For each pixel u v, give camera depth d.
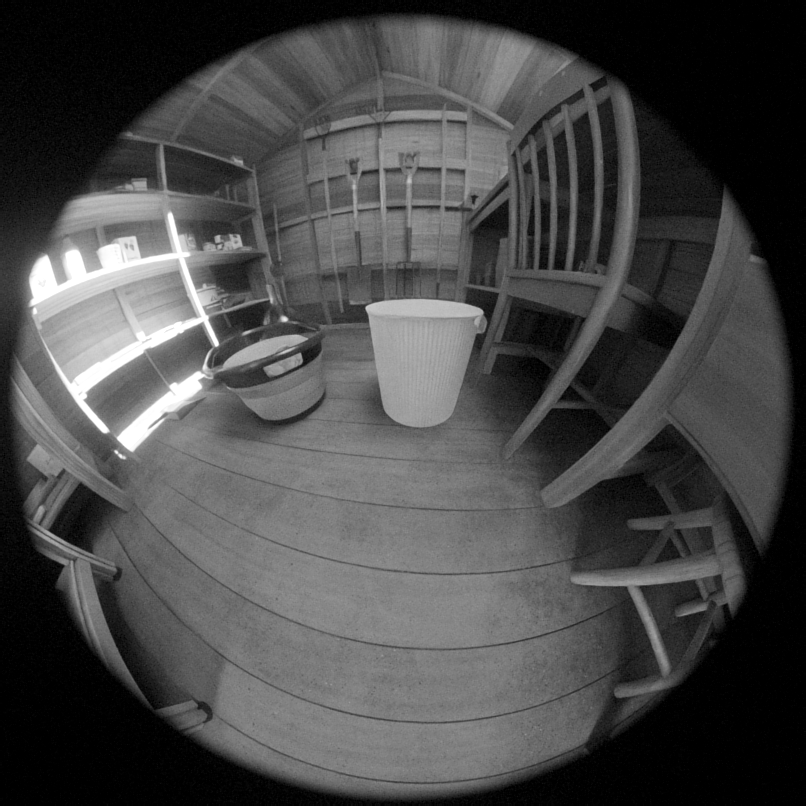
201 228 0.506
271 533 0.279
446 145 0.548
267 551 0.250
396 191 0.797
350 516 0.324
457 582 0.228
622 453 0.164
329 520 0.315
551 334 0.851
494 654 0.129
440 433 0.505
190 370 0.722
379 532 0.301
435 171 0.685
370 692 0.094
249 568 0.218
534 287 0.319
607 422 0.503
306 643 0.143
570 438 0.465
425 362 0.367
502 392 0.671
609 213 0.256
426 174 0.705
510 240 0.348
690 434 0.068
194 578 0.166
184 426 0.505
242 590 0.183
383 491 0.370
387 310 0.348
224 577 0.190
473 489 0.367
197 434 0.477
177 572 0.158
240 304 0.829
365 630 0.171
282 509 0.322
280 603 0.184
